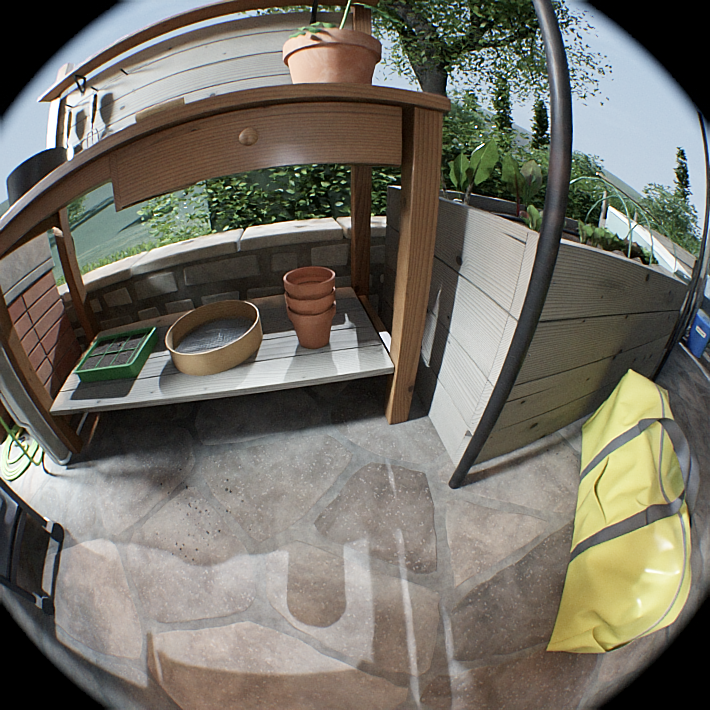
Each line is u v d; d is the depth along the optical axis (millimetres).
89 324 837
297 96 299
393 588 477
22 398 423
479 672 263
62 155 300
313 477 716
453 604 429
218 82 496
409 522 611
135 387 649
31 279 511
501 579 456
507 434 670
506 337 477
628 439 434
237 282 1059
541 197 2291
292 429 845
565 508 570
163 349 792
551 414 692
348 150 397
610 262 394
